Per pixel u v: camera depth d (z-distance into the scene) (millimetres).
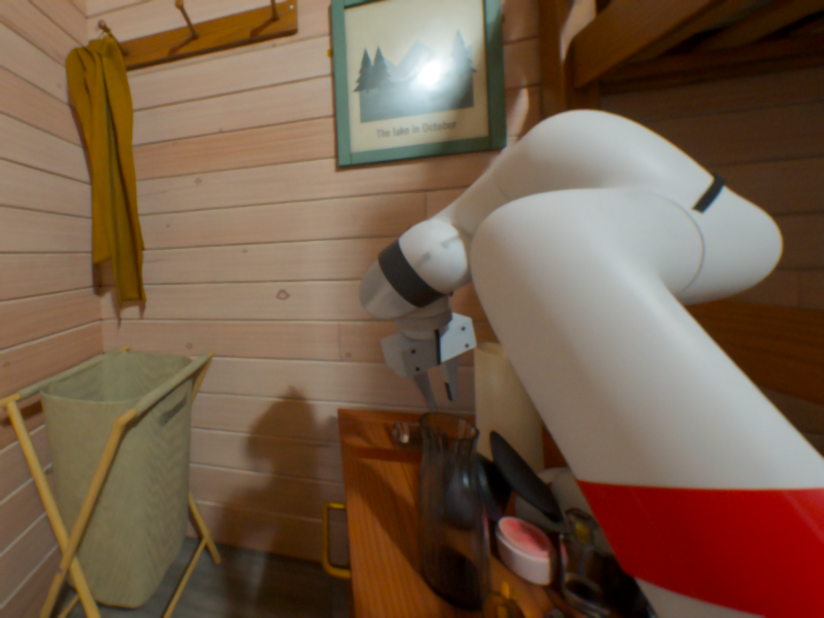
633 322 135
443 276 320
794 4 523
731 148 697
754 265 175
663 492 122
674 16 492
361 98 877
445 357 447
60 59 984
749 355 423
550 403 162
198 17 1004
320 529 934
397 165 866
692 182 190
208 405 1016
